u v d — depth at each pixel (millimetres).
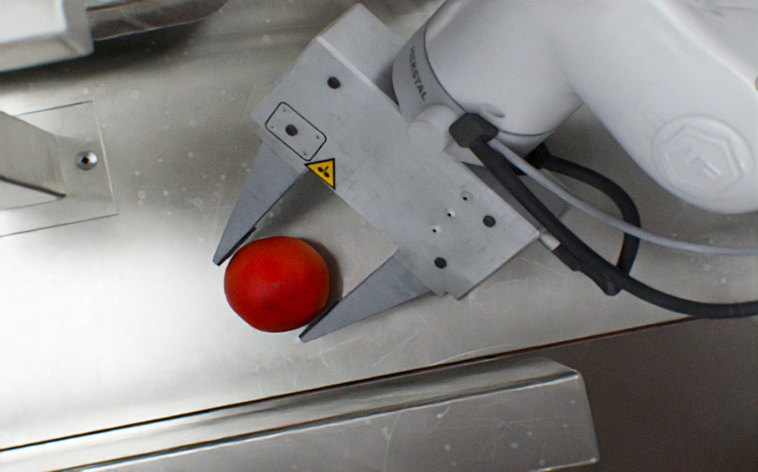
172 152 910
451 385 795
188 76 912
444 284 774
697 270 907
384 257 907
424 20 913
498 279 907
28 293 907
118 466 733
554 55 639
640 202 909
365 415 734
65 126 907
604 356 904
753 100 607
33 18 340
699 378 904
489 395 734
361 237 908
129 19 848
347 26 733
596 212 709
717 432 902
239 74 912
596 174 722
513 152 689
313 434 734
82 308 906
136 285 907
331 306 858
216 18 913
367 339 906
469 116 669
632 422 903
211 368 905
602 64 625
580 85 641
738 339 905
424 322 906
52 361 905
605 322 906
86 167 904
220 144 910
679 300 740
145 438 837
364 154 749
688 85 612
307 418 755
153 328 906
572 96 664
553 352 904
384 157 744
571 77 642
